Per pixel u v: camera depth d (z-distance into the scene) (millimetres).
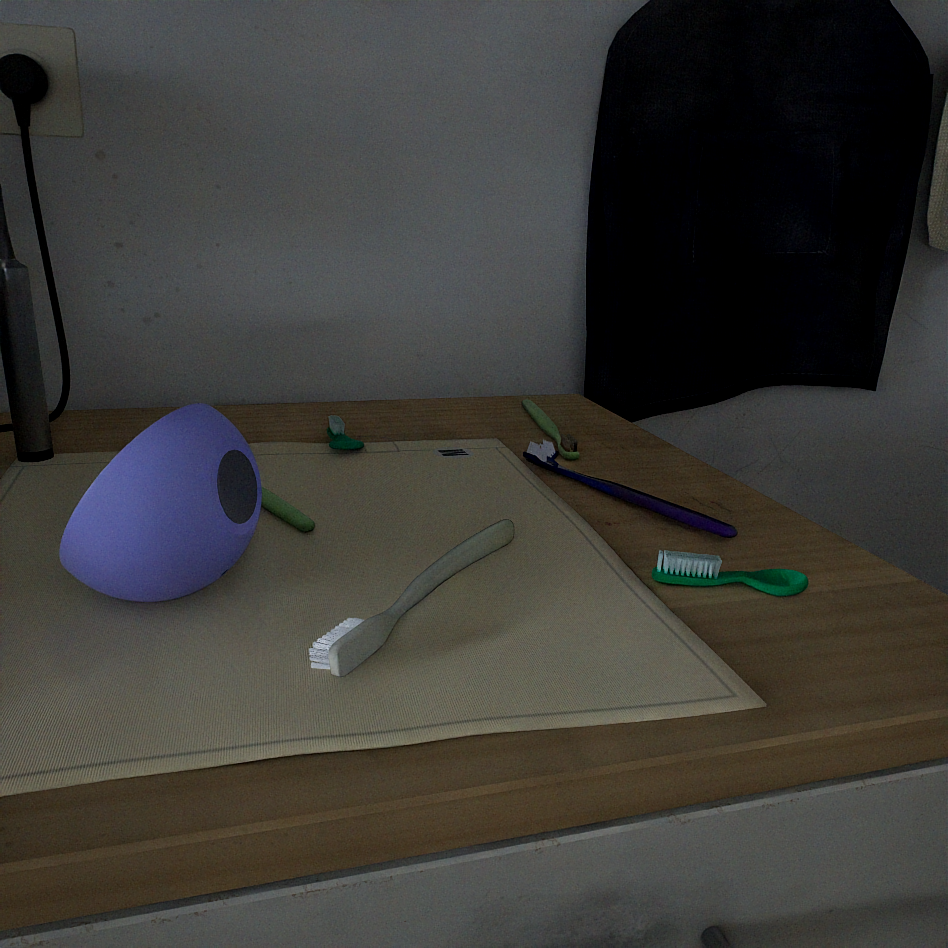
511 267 859
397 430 728
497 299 865
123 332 775
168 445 366
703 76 834
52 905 255
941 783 354
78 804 274
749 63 847
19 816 268
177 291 778
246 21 729
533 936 314
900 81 897
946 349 1045
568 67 816
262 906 277
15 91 672
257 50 738
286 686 342
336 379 843
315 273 807
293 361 826
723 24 827
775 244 922
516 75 805
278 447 658
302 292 809
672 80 822
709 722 330
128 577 369
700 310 907
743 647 387
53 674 345
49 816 268
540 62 808
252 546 477
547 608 416
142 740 305
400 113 786
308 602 413
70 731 308
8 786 279
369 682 347
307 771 294
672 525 533
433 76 785
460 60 787
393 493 570
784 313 950
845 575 468
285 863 274
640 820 315
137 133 731
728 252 902
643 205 859
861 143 906
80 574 375
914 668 374
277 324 812
